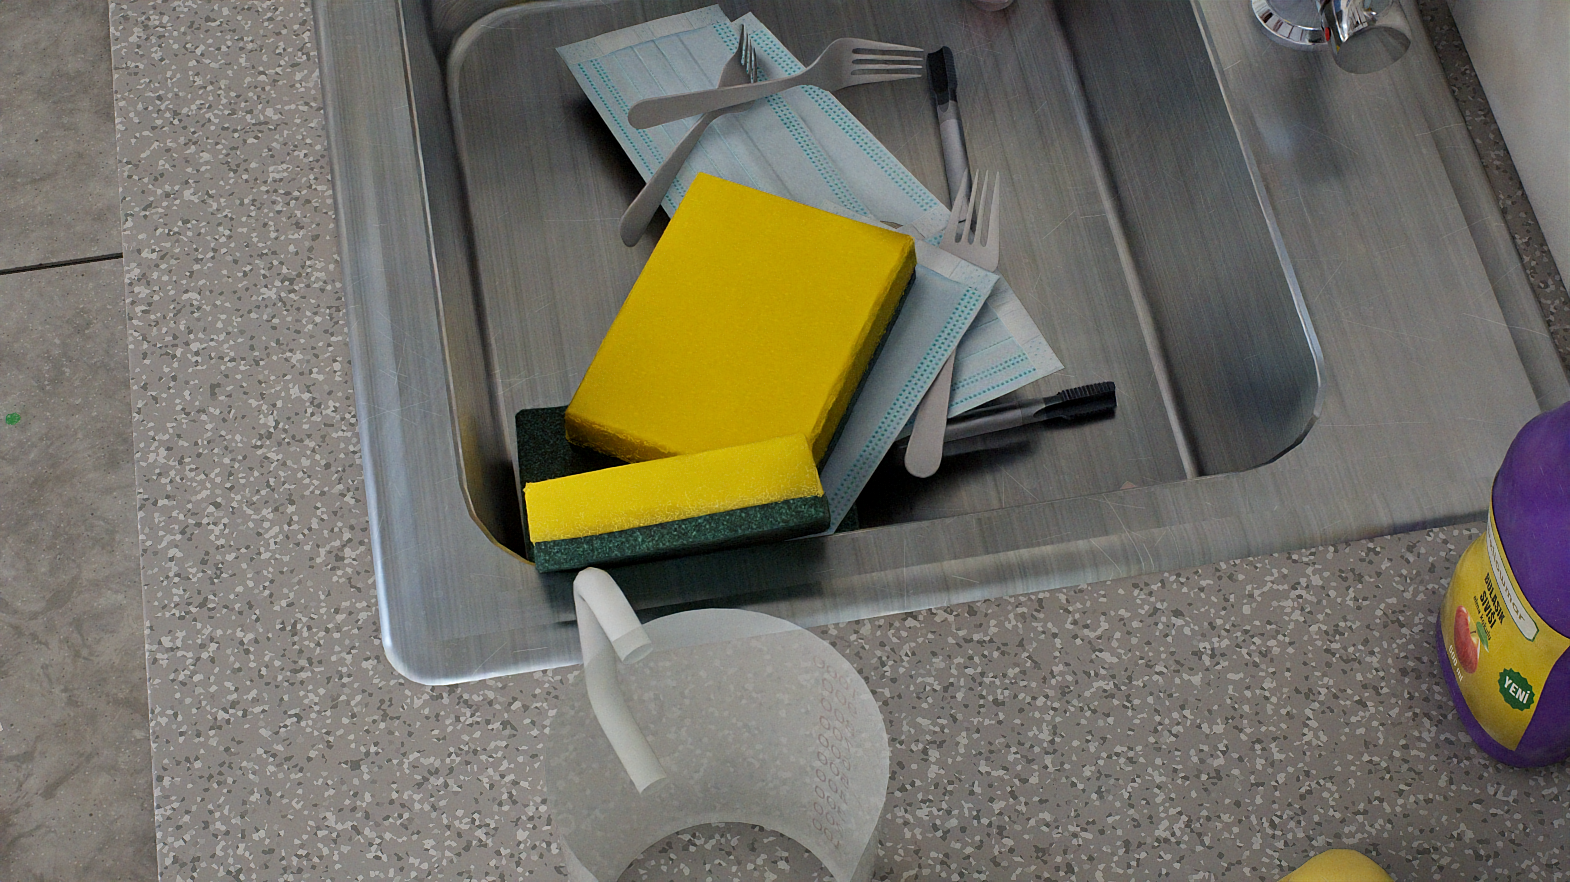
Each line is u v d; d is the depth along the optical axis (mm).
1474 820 980
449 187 1277
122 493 2121
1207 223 1207
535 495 1016
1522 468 901
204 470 1061
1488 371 1084
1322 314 1099
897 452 1267
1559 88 1081
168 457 1064
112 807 1974
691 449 1177
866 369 1225
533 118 1376
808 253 1231
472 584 1030
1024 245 1333
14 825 1966
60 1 2400
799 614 1022
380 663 1014
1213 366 1222
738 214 1245
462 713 1003
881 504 1251
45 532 2101
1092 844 975
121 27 1186
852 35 1407
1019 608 1028
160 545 1042
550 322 1307
